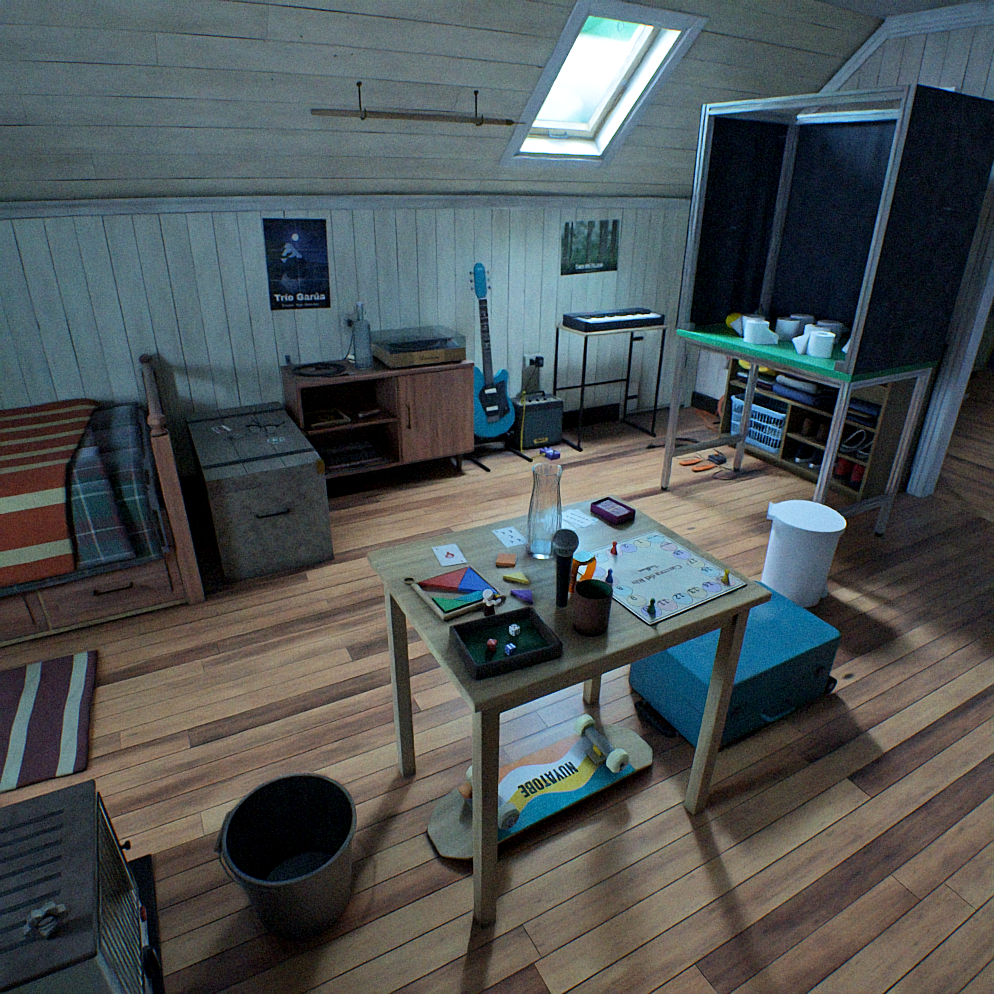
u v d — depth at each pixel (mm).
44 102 2181
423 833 1599
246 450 2668
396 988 1274
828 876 1496
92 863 1034
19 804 1129
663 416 4557
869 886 1471
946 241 2352
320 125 2675
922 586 2630
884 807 1669
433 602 1298
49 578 2139
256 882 1225
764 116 2836
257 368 3234
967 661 2201
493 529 1599
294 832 1504
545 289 3834
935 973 1292
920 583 2650
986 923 1383
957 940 1352
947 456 3955
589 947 1353
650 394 4552
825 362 2549
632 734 1883
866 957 1326
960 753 1831
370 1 2231
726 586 1376
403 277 3405
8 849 1048
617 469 3692
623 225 3916
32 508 2038
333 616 2407
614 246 3941
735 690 1753
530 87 2832
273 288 3121
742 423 3577
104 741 1838
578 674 1156
